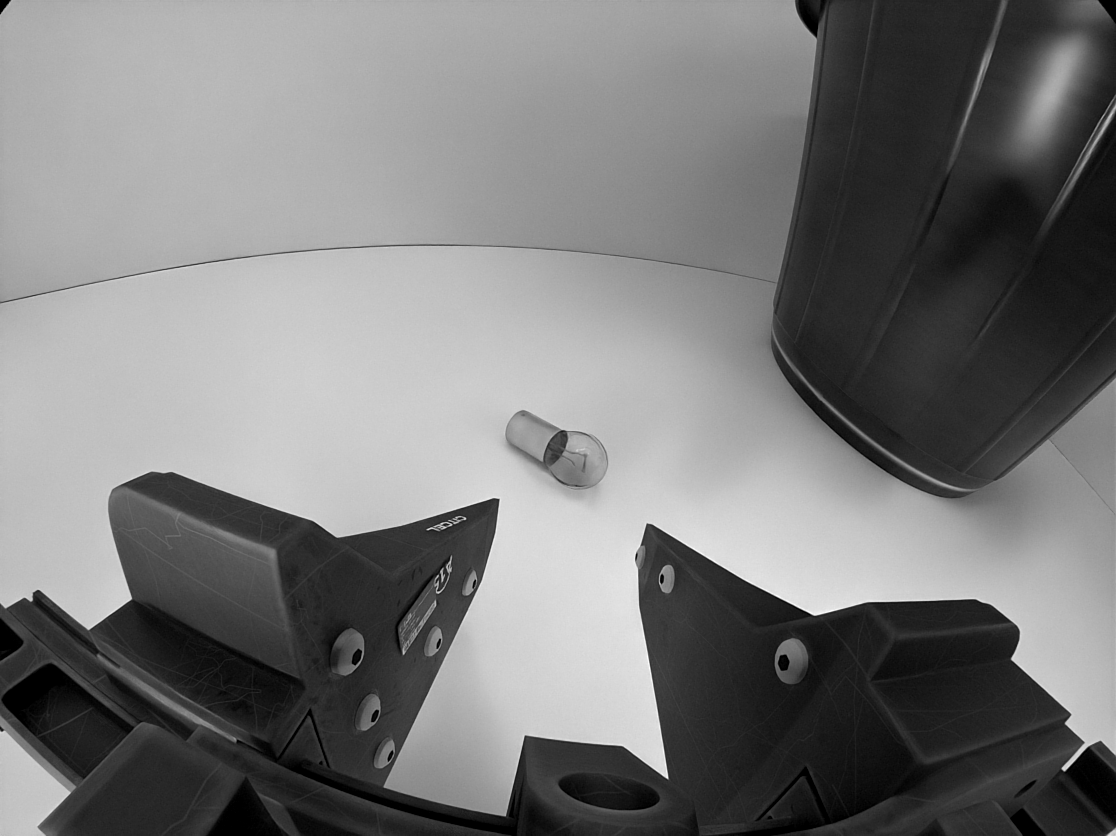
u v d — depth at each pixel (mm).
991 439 150
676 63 262
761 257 407
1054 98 59
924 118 107
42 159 171
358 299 268
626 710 110
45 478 117
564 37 242
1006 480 229
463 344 240
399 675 58
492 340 246
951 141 101
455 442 183
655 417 215
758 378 261
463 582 84
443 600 73
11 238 199
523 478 174
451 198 329
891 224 147
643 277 357
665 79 272
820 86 165
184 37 165
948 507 195
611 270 358
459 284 298
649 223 371
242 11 169
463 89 263
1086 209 69
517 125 292
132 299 249
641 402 222
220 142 237
